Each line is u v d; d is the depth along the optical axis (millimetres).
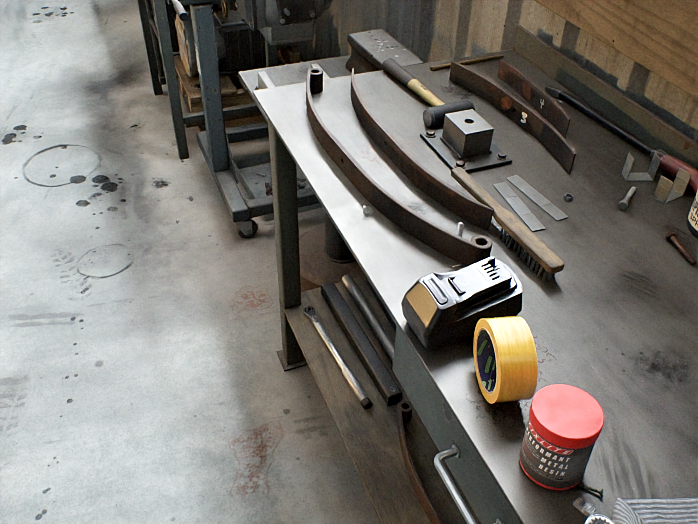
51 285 2248
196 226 2505
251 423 1846
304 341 1756
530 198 1186
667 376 886
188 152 2841
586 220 1144
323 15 2983
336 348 1717
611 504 747
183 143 2803
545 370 891
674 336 942
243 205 2356
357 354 1716
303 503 1670
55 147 2902
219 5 3628
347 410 1593
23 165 2792
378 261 1052
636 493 757
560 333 943
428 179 1169
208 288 2251
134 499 1669
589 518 688
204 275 2300
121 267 2323
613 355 913
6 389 1918
